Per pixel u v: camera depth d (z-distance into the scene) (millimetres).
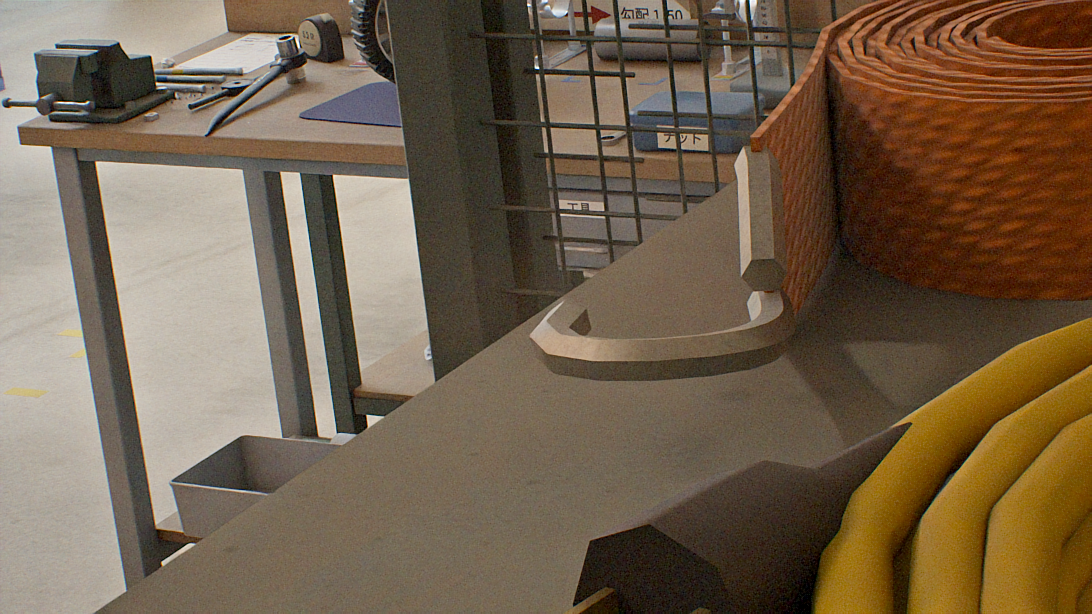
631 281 536
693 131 1614
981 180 501
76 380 5877
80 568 4982
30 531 5160
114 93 4356
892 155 513
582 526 433
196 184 7115
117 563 4985
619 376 442
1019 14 546
